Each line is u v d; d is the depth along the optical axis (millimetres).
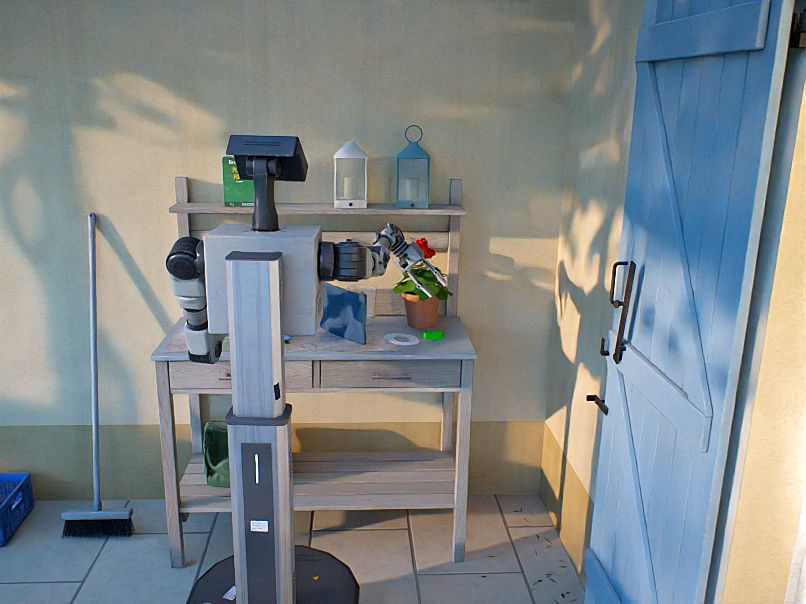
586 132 2664
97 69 2741
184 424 3144
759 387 1538
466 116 2868
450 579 2725
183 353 2542
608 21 2432
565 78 2851
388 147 2882
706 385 1629
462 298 3067
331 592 2248
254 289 1821
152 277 2966
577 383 2772
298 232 1955
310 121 2838
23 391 3063
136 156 2835
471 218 2978
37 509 3132
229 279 1825
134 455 3169
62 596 2593
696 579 1687
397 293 3009
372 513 3151
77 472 3175
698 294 1679
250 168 1923
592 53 2596
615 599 2166
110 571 2735
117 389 3085
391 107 2842
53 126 2787
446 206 2881
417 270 2819
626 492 2068
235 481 1952
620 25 2323
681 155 1765
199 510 2713
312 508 2739
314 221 2943
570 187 2862
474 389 3181
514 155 2920
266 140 1923
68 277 2945
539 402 3216
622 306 2151
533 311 3101
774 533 1639
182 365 2546
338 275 1987
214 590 2247
